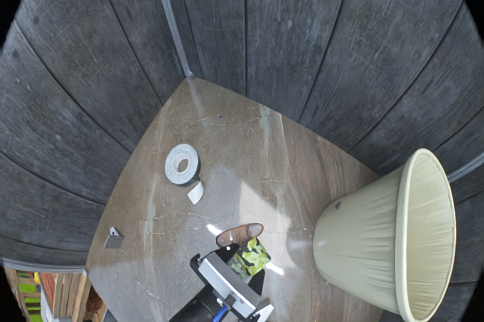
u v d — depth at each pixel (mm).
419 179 180
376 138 342
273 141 489
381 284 119
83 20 148
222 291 162
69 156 238
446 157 167
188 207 420
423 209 175
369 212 190
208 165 465
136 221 401
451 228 84
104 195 399
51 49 102
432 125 175
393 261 108
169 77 524
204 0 304
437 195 136
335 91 335
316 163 459
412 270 152
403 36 132
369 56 214
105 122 336
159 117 539
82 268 292
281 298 324
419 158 153
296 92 416
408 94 194
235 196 430
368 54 213
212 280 169
